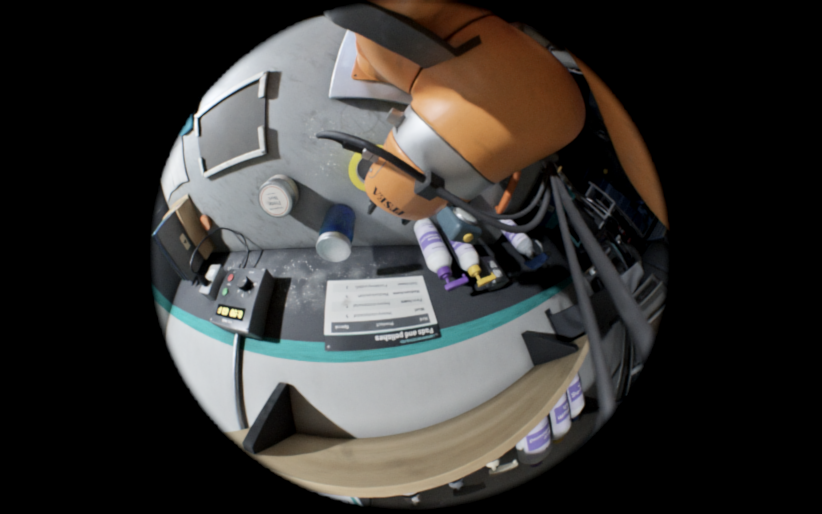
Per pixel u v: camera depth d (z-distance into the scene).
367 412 0.165
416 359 0.264
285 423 0.075
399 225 0.432
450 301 0.381
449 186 0.072
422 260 0.468
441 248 0.347
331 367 0.215
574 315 0.278
